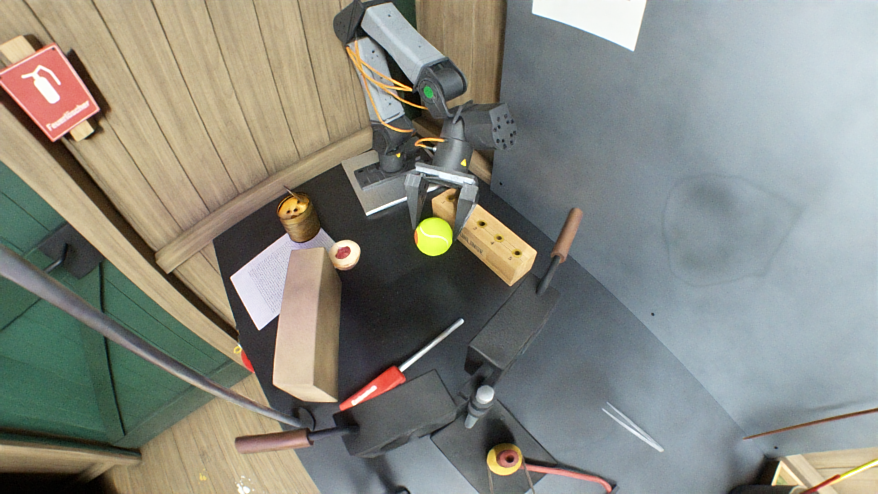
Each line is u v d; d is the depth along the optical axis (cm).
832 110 14.0
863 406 17.6
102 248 44.0
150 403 85.1
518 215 70.1
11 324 34.0
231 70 50.6
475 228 60.7
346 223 69.2
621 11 27.4
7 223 27.5
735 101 22.7
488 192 74.3
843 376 19.7
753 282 30.1
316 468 40.2
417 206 54.6
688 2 20.3
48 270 32.9
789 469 30.1
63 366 49.3
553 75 43.0
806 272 22.3
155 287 60.8
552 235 65.2
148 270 56.8
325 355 45.0
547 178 57.6
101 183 41.3
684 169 33.6
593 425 43.9
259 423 110.6
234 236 67.9
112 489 75.7
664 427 41.8
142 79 37.1
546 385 48.6
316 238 66.8
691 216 35.9
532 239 66.2
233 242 66.8
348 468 40.7
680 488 34.5
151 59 36.1
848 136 13.6
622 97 35.8
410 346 53.1
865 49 9.7
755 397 34.1
